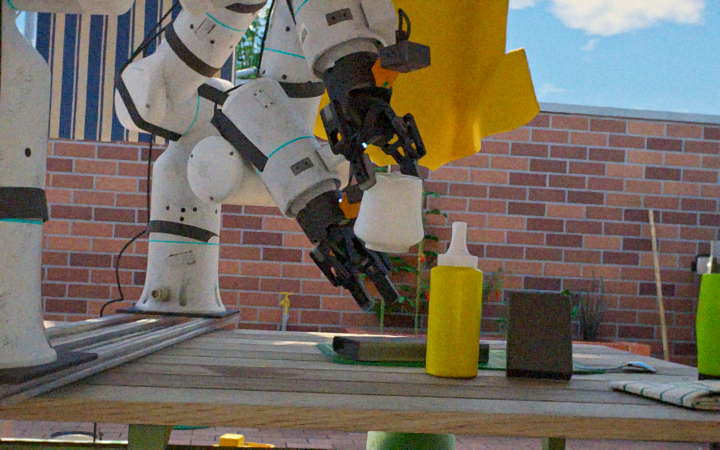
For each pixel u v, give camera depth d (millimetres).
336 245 1182
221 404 750
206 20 1384
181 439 4110
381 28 1036
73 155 4775
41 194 759
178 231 1511
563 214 5072
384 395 855
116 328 1208
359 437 4378
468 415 773
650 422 791
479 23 2099
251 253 4878
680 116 5134
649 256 5128
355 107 1009
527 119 1998
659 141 5135
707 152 5167
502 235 5033
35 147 747
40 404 733
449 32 2055
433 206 4990
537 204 5055
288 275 4900
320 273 4919
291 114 1243
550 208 5064
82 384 824
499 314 5030
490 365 1137
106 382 836
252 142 1235
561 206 5071
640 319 5121
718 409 870
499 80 2028
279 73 1330
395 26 1041
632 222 5117
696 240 5159
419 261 4885
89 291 4783
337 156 1210
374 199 979
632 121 5118
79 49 1959
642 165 5124
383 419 764
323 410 759
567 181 5075
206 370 962
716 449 3726
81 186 4779
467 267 1011
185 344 1229
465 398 864
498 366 1130
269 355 1145
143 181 4815
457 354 1002
